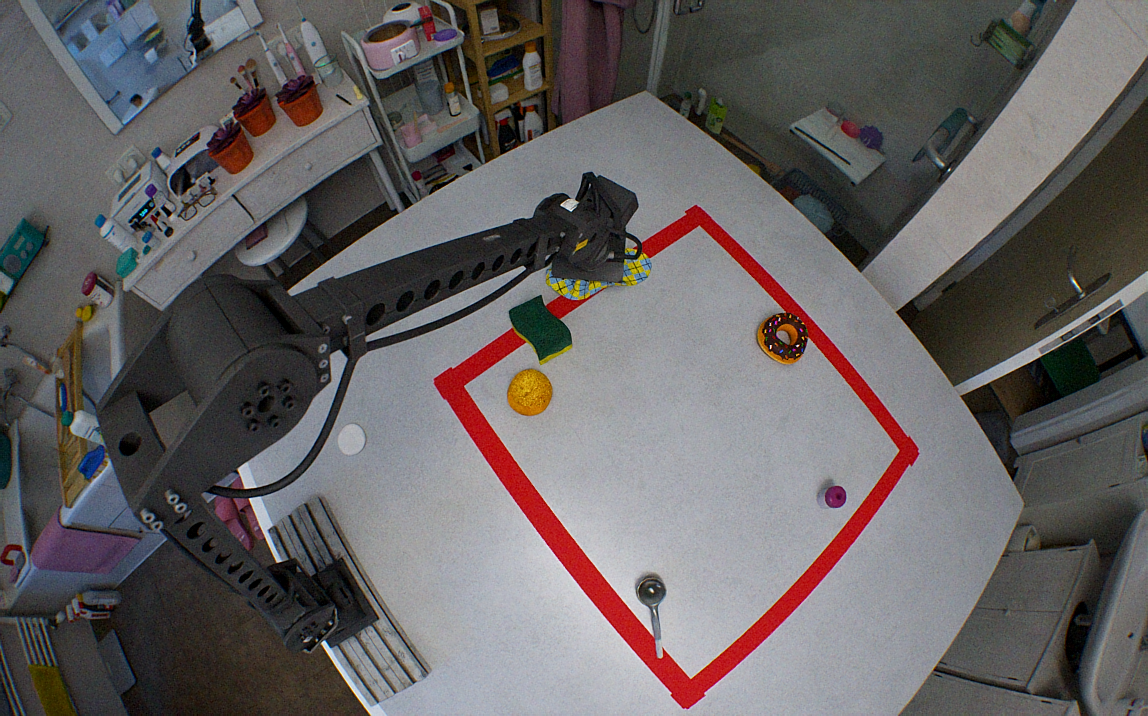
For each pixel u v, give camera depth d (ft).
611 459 2.135
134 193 2.435
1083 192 1.748
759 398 2.252
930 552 1.851
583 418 2.216
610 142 2.999
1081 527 2.390
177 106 2.595
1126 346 3.607
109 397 0.466
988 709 1.748
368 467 2.100
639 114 3.144
